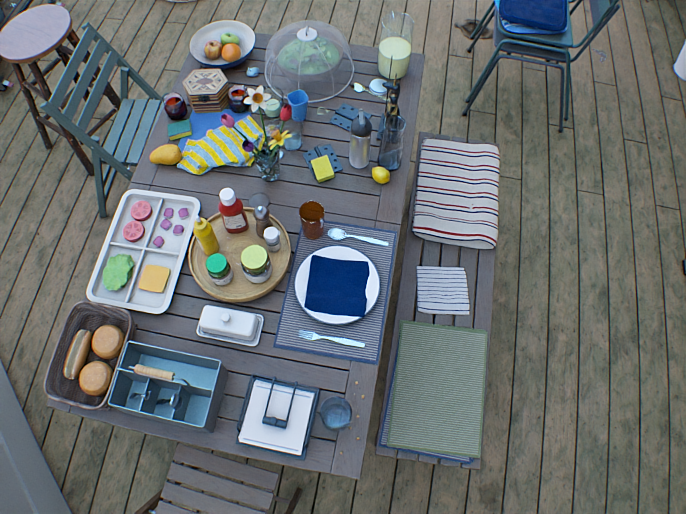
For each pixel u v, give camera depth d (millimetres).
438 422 1715
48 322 2331
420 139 2230
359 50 2062
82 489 2013
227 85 1867
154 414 1442
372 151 1844
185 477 1625
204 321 1509
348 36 3136
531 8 2382
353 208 1742
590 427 2140
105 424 2136
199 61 1941
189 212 1727
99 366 1453
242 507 1588
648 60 3111
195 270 1608
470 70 3022
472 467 1659
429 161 2165
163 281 1606
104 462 2066
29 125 2847
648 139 2823
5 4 2958
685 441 2100
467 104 2905
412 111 1924
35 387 2196
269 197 1759
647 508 1982
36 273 2439
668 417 2151
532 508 2000
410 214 2069
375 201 1754
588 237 2542
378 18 3212
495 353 2287
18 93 2966
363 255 1642
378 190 1773
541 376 2241
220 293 1576
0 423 1858
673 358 2268
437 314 1890
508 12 2369
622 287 2425
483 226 1995
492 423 2154
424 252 1998
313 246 1678
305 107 1840
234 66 2023
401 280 1947
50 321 2333
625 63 3089
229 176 1795
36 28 2120
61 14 2156
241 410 1405
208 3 3281
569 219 2587
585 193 2655
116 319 1563
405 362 1805
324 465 1393
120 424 1430
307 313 1558
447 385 1770
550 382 2230
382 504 2015
